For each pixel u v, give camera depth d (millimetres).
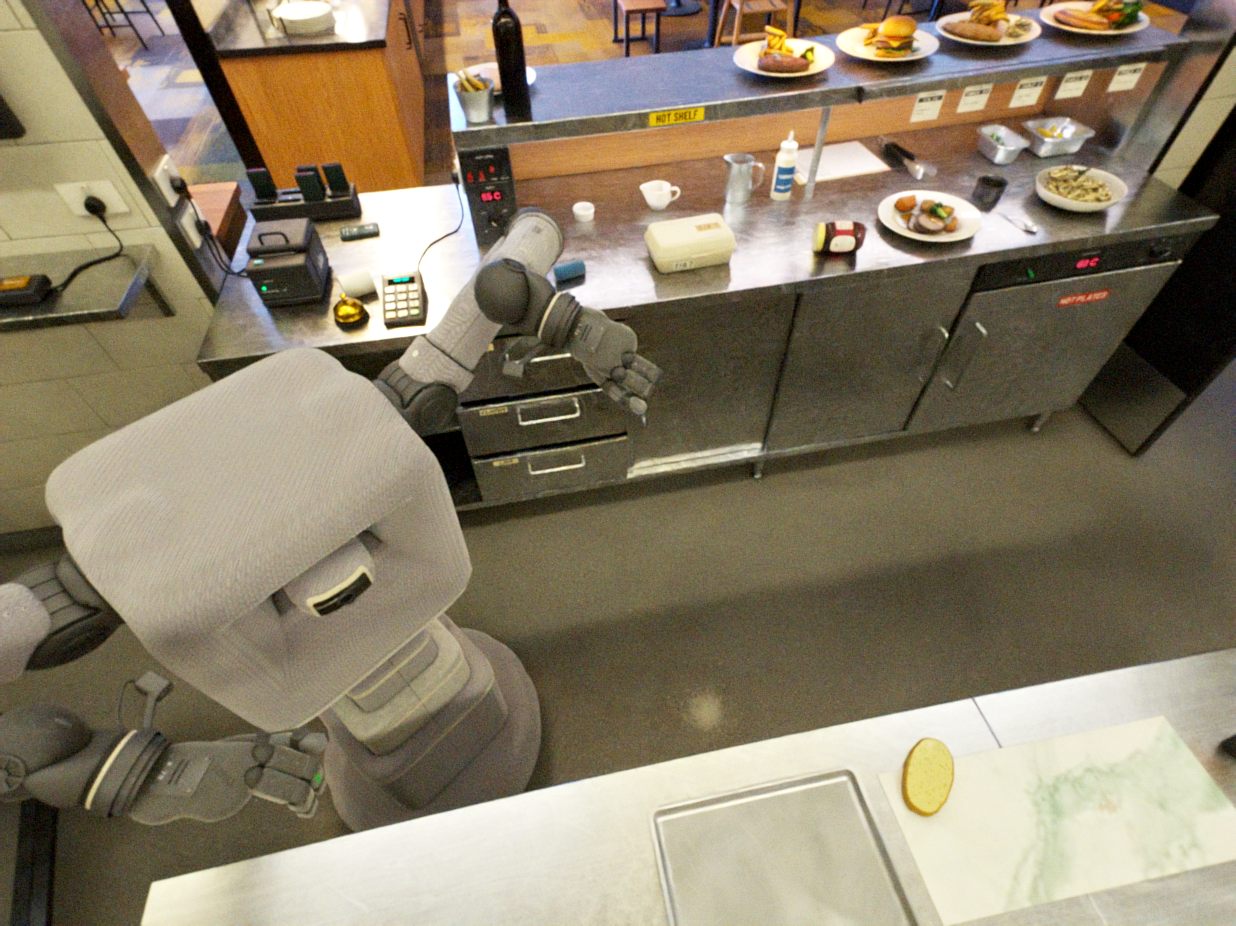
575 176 2142
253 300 1707
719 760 937
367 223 1935
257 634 842
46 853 1555
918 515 2300
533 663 1969
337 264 1816
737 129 2149
